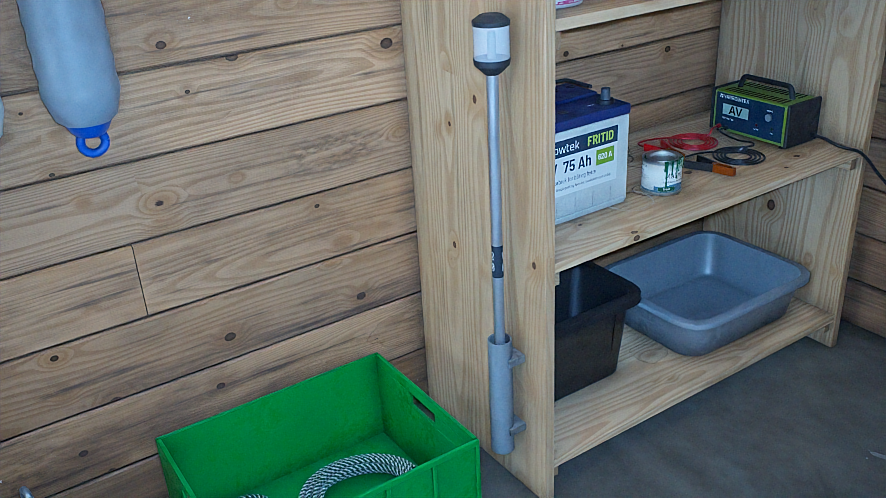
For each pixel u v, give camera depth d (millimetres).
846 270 1983
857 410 1846
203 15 1384
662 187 1666
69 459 1511
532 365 1540
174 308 1534
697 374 1839
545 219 1385
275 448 1706
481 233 1559
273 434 1692
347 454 1793
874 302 2083
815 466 1695
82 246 1398
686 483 1670
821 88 1894
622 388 1807
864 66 1797
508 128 1399
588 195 1602
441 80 1526
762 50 1992
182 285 1521
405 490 1452
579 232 1543
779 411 1856
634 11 1346
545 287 1439
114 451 1554
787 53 1940
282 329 1668
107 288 1446
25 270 1361
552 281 1442
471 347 1710
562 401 1777
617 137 1593
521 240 1458
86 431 1511
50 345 1424
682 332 1863
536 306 1476
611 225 1563
